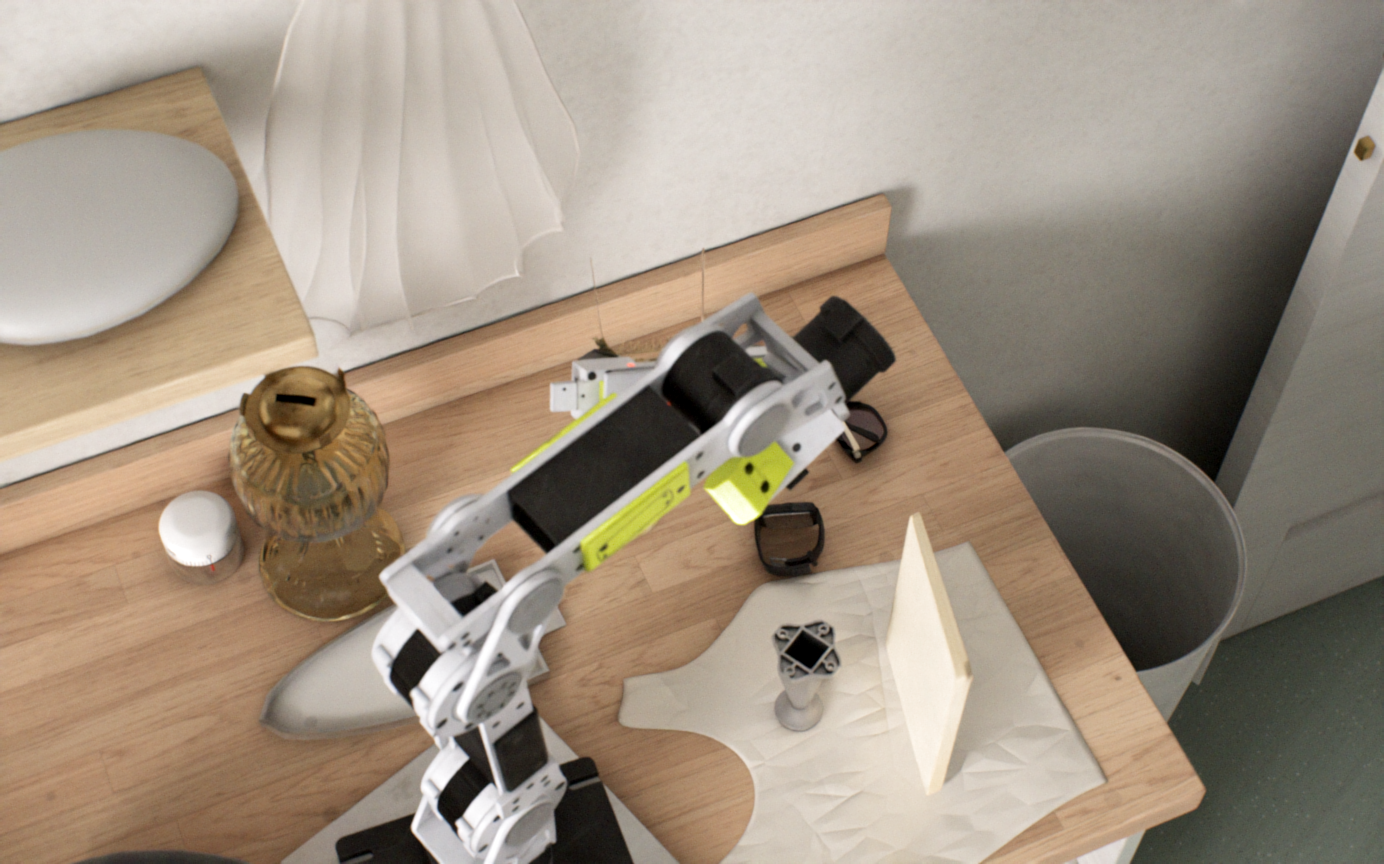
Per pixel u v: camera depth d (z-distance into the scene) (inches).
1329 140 91.69
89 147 58.87
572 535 54.39
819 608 75.13
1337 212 84.65
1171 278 95.60
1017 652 74.38
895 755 72.32
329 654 73.84
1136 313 96.84
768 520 75.97
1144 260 93.39
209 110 61.47
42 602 74.78
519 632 54.49
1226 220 93.52
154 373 56.83
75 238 57.17
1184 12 80.14
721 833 70.83
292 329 57.63
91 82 61.44
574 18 67.31
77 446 74.08
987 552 76.43
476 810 62.94
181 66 62.33
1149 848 108.55
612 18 68.01
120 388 56.57
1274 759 111.17
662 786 71.64
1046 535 76.82
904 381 80.11
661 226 77.57
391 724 72.31
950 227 85.22
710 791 71.58
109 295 56.56
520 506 55.00
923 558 66.73
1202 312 99.28
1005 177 83.99
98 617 74.52
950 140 80.57
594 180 73.99
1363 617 115.51
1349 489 106.46
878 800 71.48
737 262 79.63
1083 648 74.54
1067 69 80.00
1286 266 99.05
